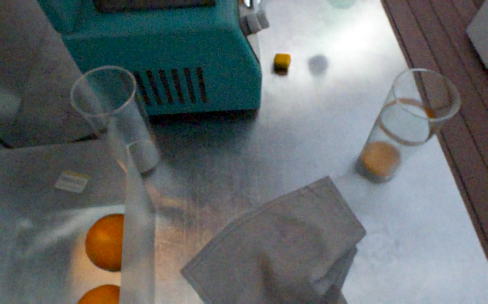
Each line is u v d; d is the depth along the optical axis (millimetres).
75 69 578
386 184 463
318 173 473
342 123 515
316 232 413
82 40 379
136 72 426
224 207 449
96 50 393
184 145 498
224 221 440
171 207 450
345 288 397
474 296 390
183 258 416
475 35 1784
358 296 392
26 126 519
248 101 493
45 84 562
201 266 410
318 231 412
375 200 451
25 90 556
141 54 403
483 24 1722
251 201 453
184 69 428
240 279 402
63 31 367
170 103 484
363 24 626
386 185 462
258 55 450
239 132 509
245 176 472
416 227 432
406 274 403
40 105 539
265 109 530
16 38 544
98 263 393
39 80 566
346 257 413
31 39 585
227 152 492
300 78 561
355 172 473
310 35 612
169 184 467
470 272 403
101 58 404
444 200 450
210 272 406
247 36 413
